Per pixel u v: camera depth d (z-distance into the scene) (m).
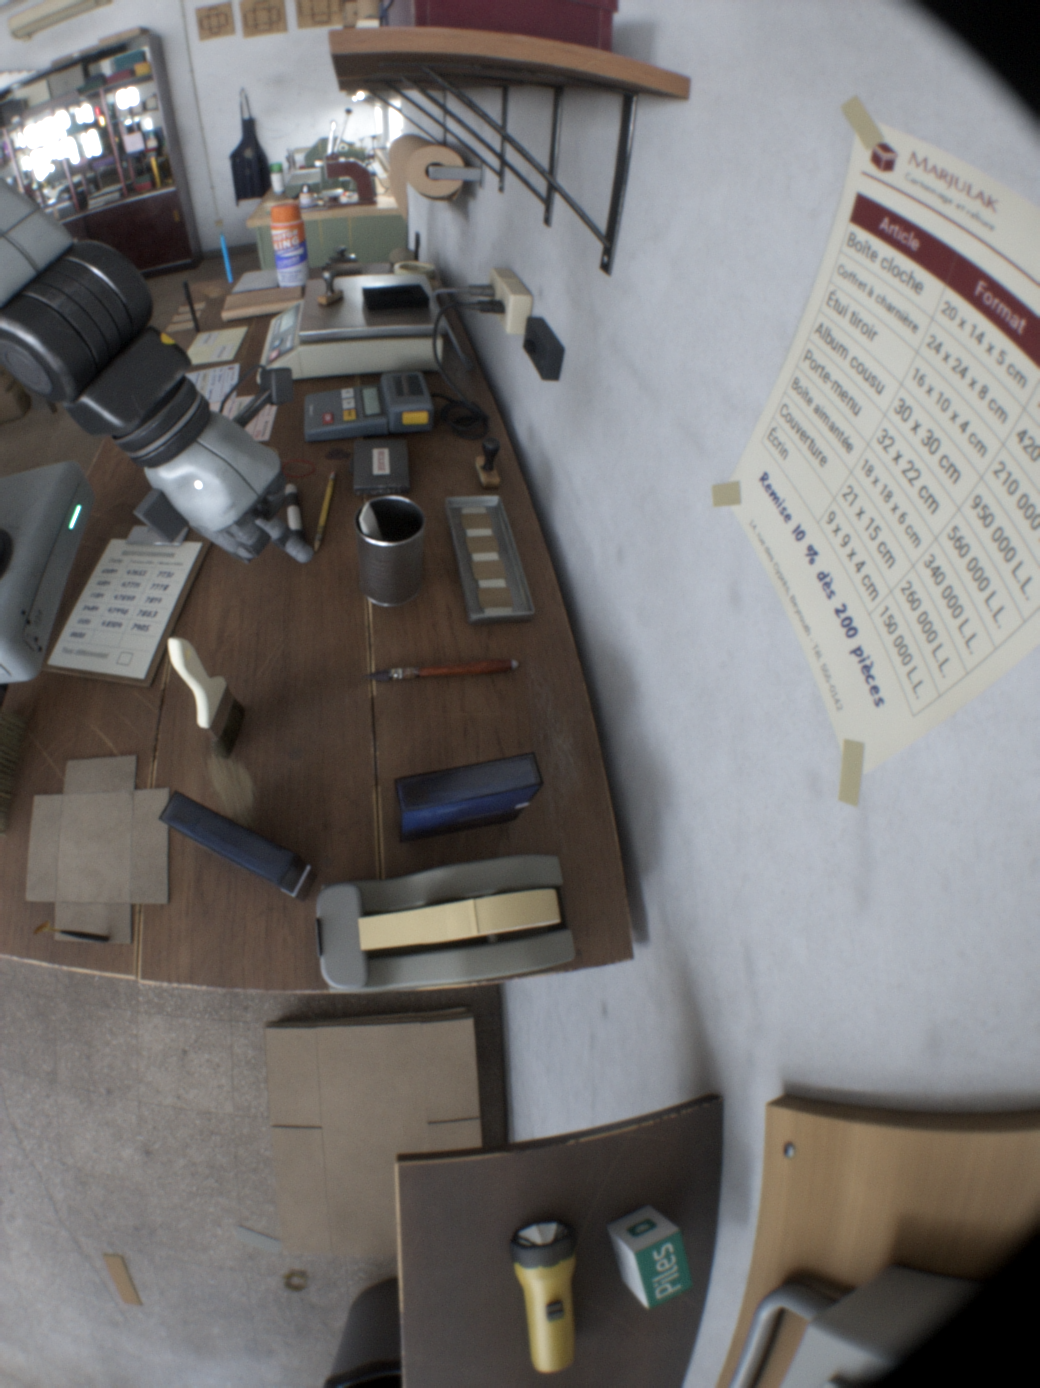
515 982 0.970
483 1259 0.217
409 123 1.298
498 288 0.655
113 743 0.558
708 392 0.299
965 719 0.128
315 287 0.919
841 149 0.093
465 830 0.495
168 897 0.473
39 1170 0.844
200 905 0.469
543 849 0.481
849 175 0.100
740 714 0.313
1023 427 0.074
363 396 0.804
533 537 0.676
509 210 0.609
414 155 0.662
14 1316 0.487
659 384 0.363
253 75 2.306
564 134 0.364
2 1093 0.956
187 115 2.555
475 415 0.799
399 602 0.626
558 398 0.599
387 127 1.998
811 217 0.142
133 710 0.577
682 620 0.387
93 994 1.130
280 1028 1.033
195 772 0.538
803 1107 0.167
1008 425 0.081
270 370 0.323
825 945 0.205
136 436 0.272
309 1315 0.654
